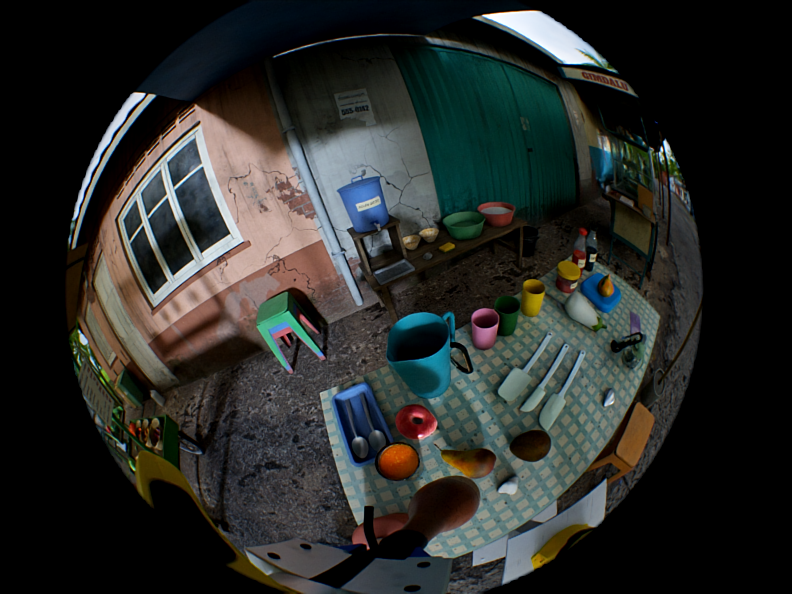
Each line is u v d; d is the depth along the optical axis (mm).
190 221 1204
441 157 1629
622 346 306
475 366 526
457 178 1775
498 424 382
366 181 1239
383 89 1151
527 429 341
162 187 919
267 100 938
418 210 1749
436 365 403
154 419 545
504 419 386
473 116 1499
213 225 1313
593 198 2599
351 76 1026
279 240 1503
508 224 1627
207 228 1300
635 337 250
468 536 171
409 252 1671
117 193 487
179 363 1592
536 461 247
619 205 953
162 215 1035
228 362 1822
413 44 935
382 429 456
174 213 1087
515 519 161
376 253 1816
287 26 291
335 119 1196
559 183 2202
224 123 895
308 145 1240
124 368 1137
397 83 1142
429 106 1367
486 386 470
